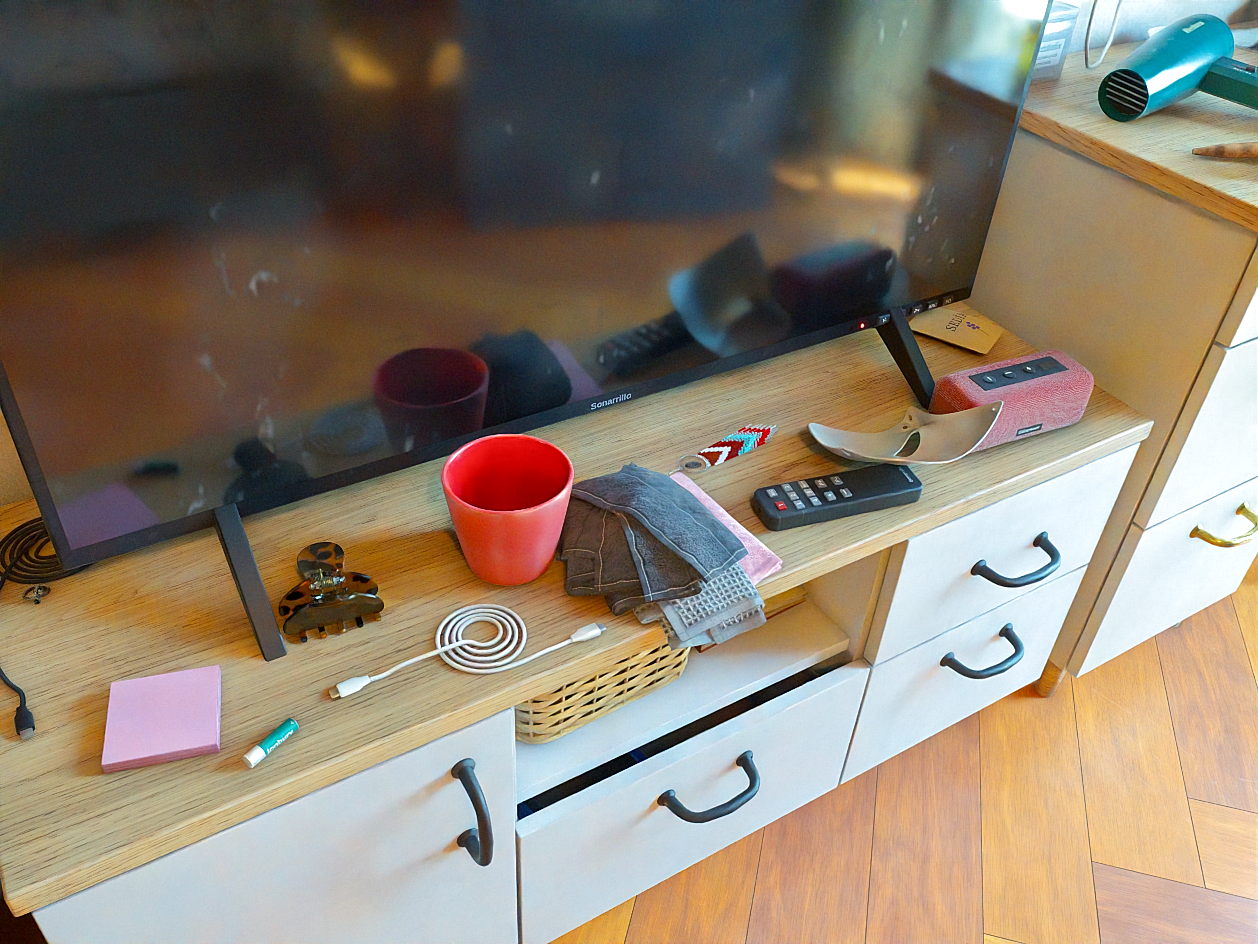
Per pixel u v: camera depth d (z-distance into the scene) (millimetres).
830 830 1343
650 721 1046
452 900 960
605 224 902
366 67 724
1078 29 1406
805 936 1232
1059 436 1139
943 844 1336
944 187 1105
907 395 1186
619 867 1094
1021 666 1368
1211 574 1491
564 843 1008
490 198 830
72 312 712
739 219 979
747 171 953
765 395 1171
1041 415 1102
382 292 826
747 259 1013
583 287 928
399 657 850
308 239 770
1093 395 1205
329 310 811
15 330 699
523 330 919
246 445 838
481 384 928
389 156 768
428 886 926
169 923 774
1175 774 1440
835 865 1305
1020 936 1247
